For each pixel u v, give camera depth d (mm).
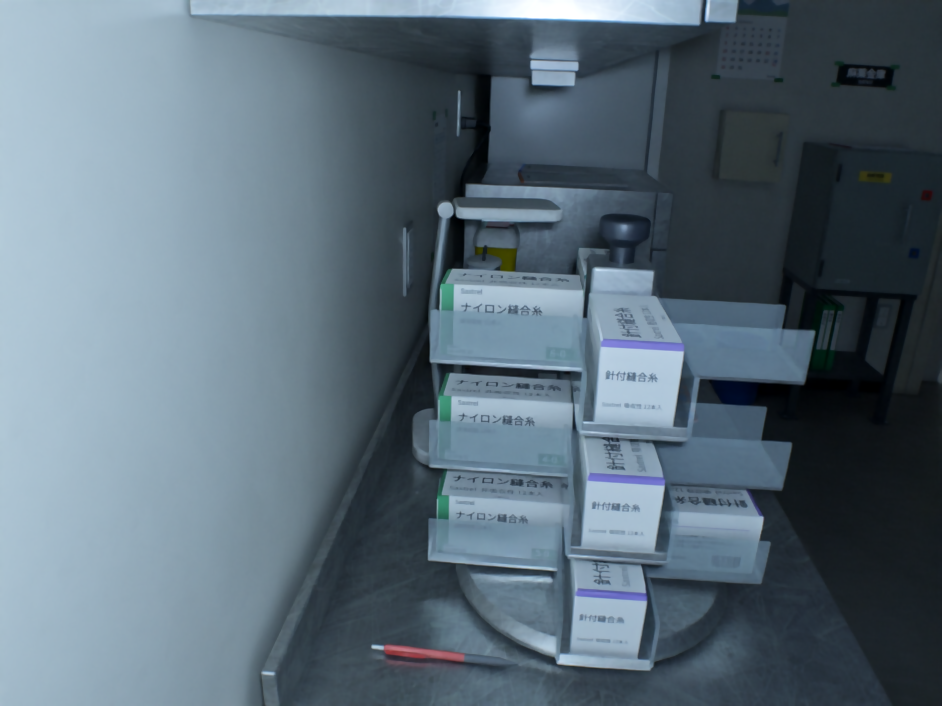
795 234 3231
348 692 634
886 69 3045
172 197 417
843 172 2809
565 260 1980
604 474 576
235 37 487
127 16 355
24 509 301
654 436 550
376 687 641
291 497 678
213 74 458
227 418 517
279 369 624
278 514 642
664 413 550
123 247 368
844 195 2838
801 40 3042
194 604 476
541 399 713
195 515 472
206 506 489
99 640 363
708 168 3265
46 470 315
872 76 3061
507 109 2464
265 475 603
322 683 643
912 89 3062
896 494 2611
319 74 684
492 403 713
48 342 312
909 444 3004
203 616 491
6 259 282
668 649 674
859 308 3417
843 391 3532
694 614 711
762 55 3078
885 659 1817
